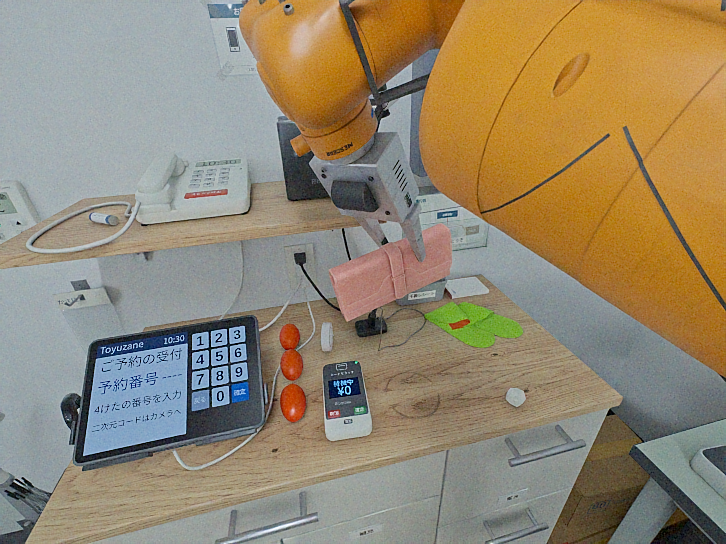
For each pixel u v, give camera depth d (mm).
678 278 76
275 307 887
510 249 1001
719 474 539
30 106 599
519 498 715
